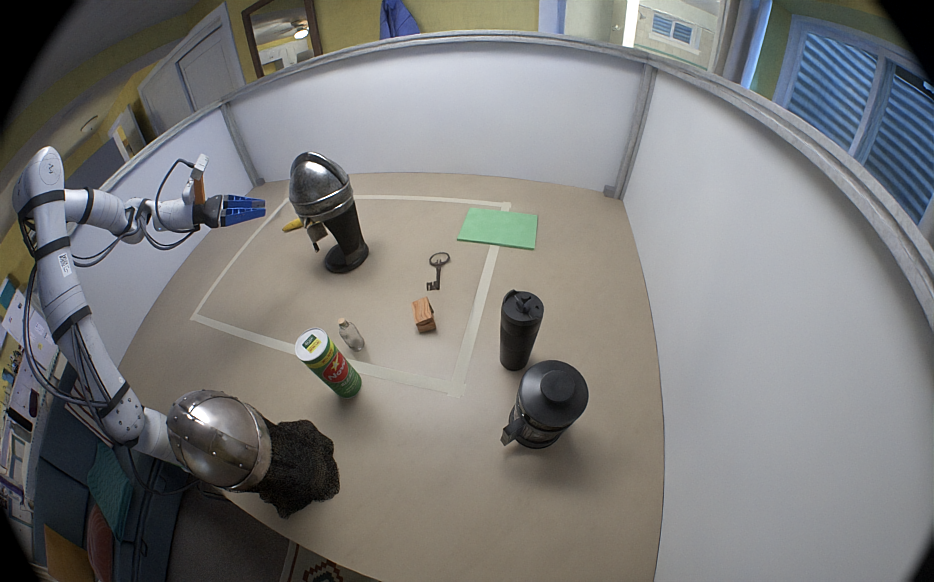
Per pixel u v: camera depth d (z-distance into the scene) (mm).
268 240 934
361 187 1103
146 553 466
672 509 385
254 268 844
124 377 563
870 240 93
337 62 756
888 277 72
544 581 363
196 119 721
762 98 193
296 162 569
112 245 255
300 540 393
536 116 865
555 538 411
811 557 79
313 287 773
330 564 886
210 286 809
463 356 637
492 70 755
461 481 483
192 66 1032
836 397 133
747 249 324
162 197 719
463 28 1002
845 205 122
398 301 732
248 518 957
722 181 381
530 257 815
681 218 553
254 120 957
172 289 821
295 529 405
